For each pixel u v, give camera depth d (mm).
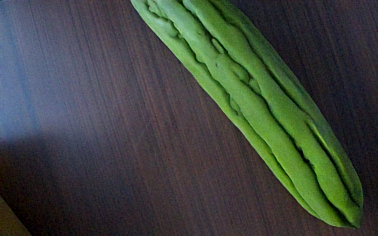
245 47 103
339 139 139
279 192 140
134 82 144
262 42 110
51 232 147
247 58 102
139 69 143
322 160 104
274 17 139
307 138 103
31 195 148
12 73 147
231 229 142
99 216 146
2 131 148
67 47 145
